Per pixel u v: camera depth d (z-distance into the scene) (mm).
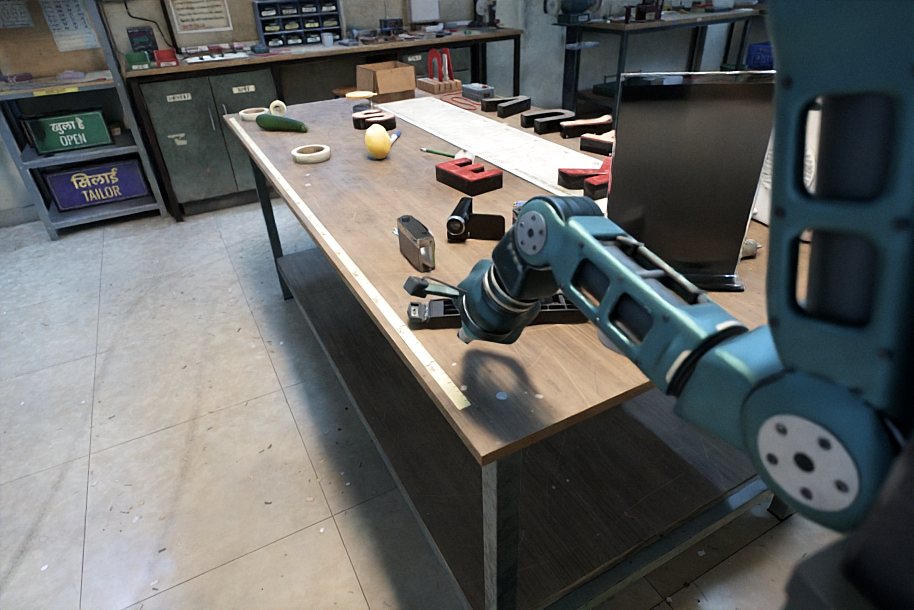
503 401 657
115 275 2712
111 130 3266
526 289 503
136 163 3273
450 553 1127
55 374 2045
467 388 680
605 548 1122
